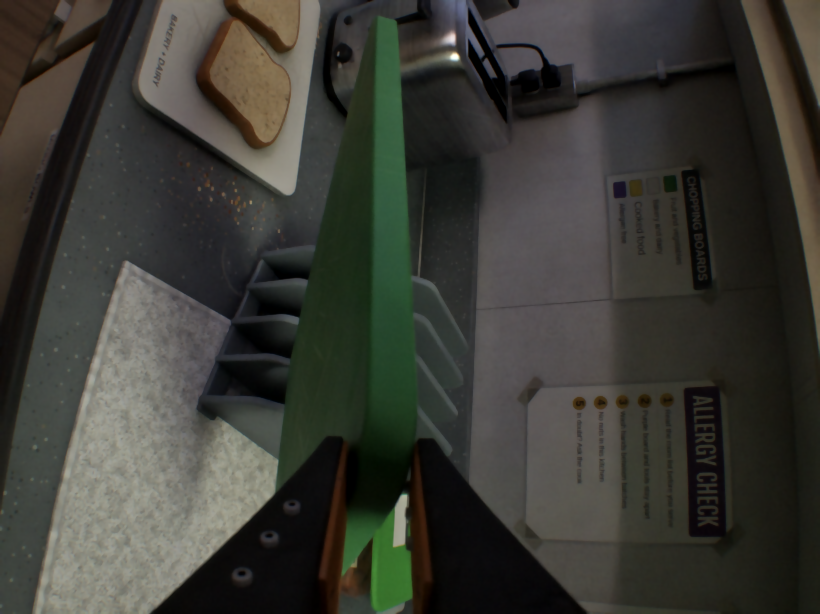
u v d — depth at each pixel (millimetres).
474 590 71
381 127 177
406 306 129
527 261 895
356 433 114
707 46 861
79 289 398
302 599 68
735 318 723
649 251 806
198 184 518
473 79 692
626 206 844
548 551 742
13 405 342
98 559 381
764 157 706
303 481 98
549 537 746
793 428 646
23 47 328
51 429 367
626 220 837
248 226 579
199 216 516
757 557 618
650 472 713
